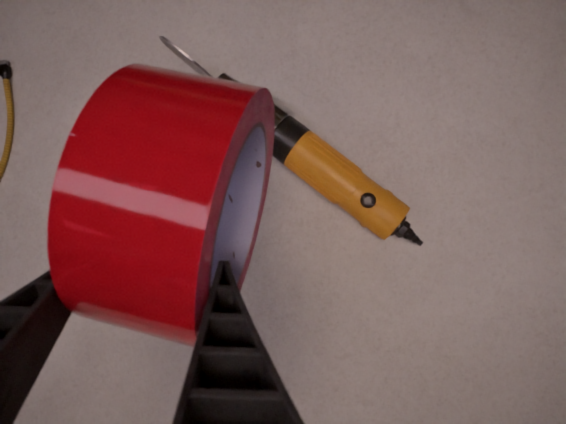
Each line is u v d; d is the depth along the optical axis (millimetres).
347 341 414
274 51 449
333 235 424
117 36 481
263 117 179
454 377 396
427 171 414
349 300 417
